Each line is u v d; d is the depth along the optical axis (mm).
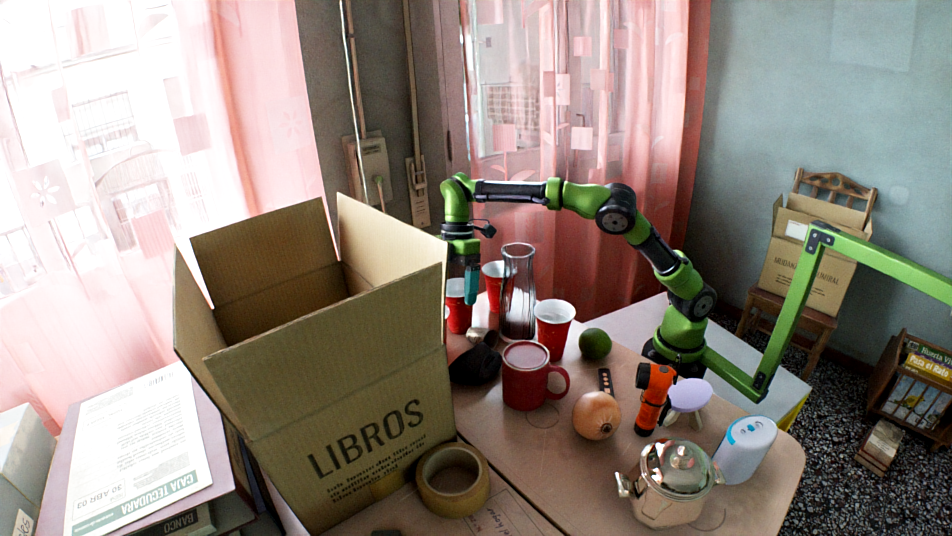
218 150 638
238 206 694
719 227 1894
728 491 447
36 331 440
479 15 866
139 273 539
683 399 553
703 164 1853
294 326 316
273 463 368
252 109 590
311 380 359
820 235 492
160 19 484
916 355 1010
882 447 944
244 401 315
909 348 1094
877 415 1170
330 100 848
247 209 694
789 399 725
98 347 557
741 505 422
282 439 367
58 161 458
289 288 664
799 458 462
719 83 1619
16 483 305
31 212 427
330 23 775
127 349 620
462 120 1124
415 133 991
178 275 427
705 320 774
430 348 460
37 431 397
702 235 1995
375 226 562
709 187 1869
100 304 564
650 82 1243
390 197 987
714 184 1839
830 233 476
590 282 1406
